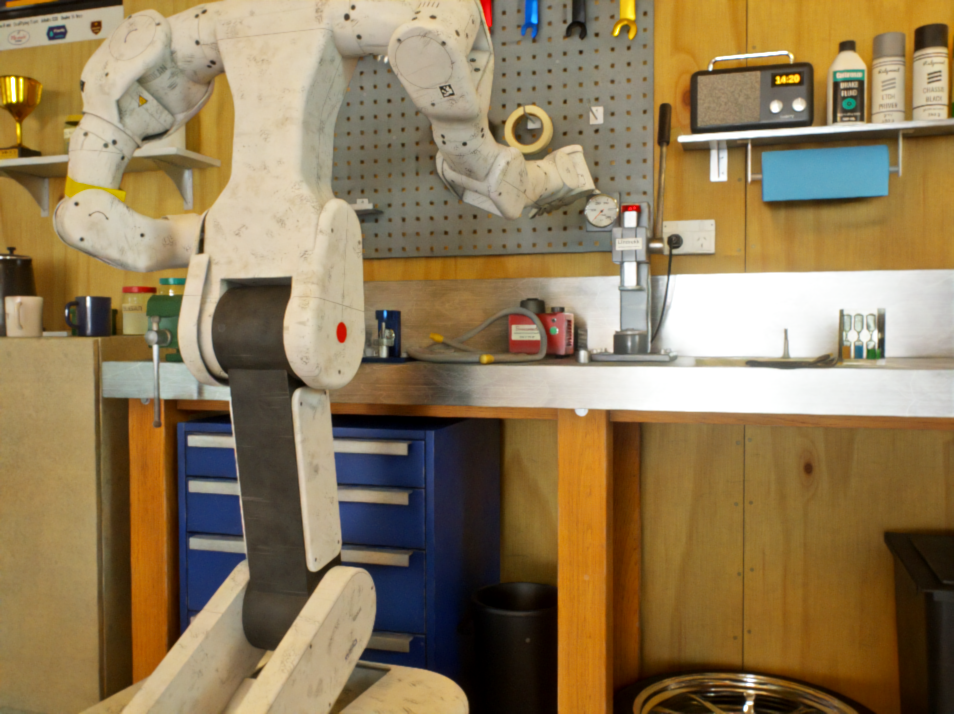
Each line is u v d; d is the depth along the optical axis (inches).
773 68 76.98
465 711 51.66
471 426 78.19
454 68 48.62
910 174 77.80
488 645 71.74
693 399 60.83
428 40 47.72
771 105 76.46
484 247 88.62
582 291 85.75
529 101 86.81
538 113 83.89
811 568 81.23
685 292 82.91
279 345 47.92
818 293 79.50
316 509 51.24
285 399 49.14
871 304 78.25
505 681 71.08
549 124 83.55
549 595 77.00
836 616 80.72
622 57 84.05
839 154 75.17
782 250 81.10
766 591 82.45
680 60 83.22
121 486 81.05
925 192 77.49
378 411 71.79
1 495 81.10
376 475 70.52
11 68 105.92
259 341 48.27
